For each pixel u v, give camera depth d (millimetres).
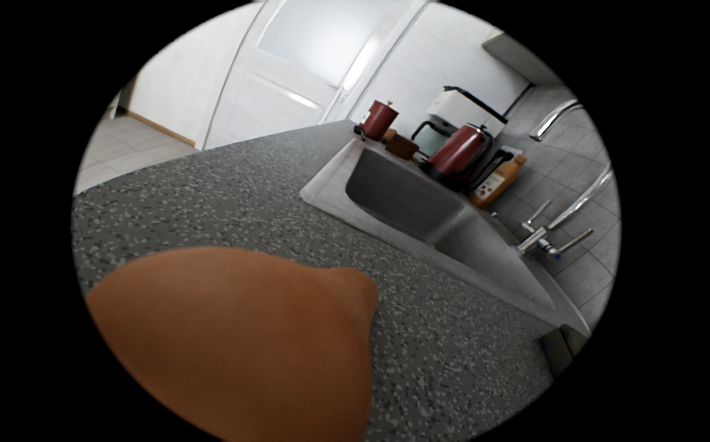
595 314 323
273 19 1366
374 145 729
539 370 164
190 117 1802
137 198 116
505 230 630
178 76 1620
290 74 1562
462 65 911
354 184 673
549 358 182
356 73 1515
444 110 814
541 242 445
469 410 106
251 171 204
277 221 163
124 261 87
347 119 1025
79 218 87
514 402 122
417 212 702
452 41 862
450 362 130
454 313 176
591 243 405
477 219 627
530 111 842
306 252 151
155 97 1726
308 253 151
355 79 1537
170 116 1811
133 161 1400
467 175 748
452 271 229
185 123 1834
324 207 208
